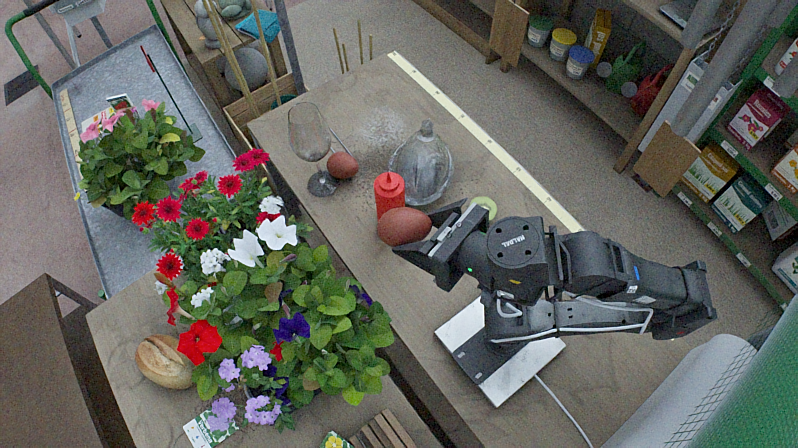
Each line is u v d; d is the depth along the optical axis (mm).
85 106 1395
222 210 843
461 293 863
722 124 1541
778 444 347
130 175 1011
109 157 1012
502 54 495
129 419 790
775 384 391
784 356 411
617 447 602
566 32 2024
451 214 562
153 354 778
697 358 662
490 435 739
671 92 1547
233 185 768
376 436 755
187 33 1808
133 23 2675
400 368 1223
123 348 860
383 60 1172
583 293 512
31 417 1088
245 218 862
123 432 1339
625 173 2052
